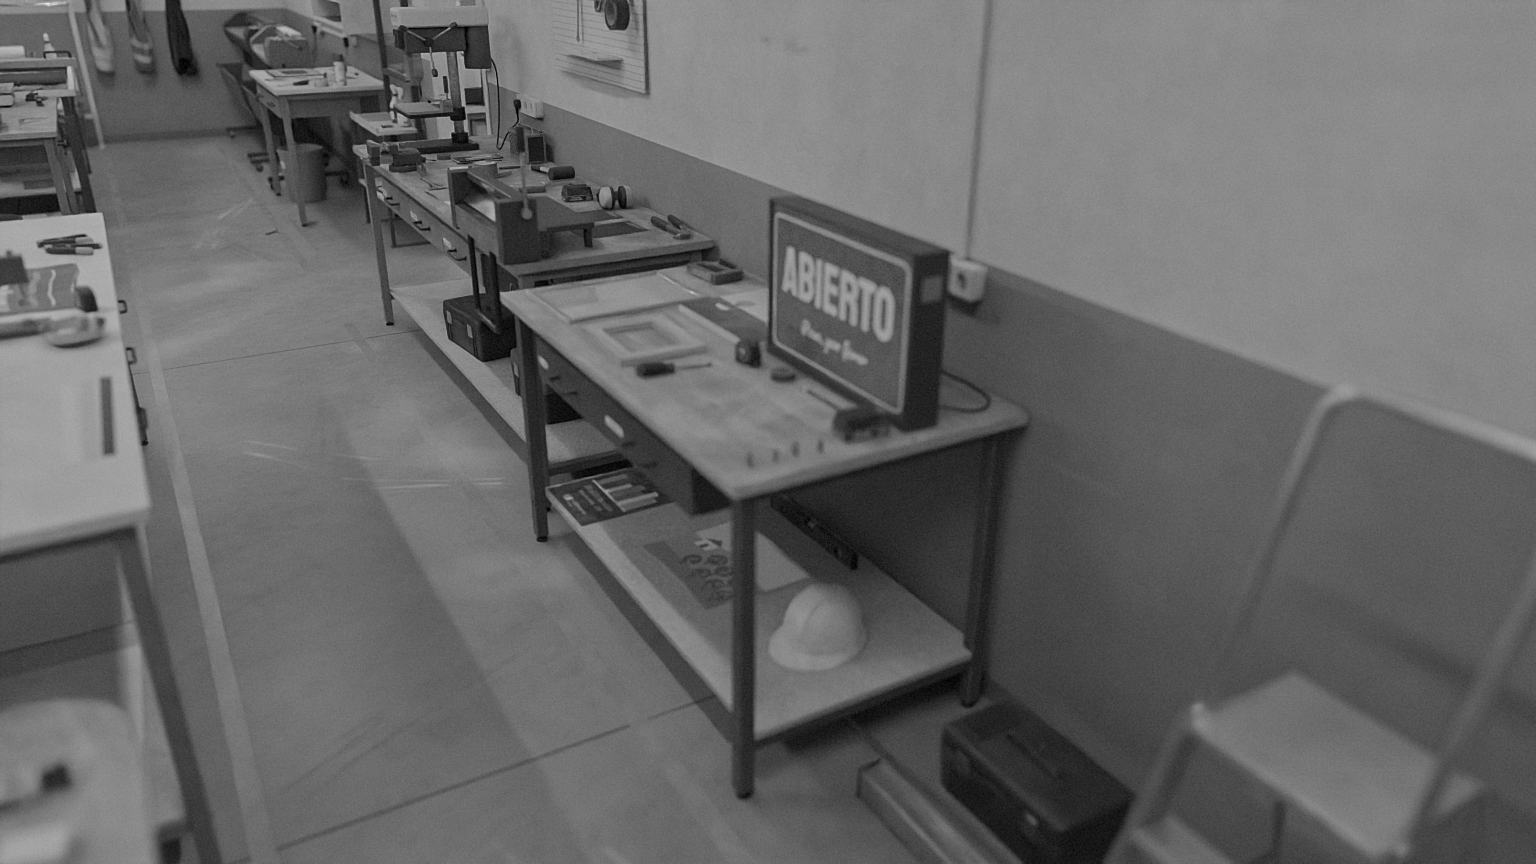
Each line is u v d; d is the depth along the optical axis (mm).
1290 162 1877
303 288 6227
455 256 4128
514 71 5221
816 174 3153
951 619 3018
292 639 3154
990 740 2518
